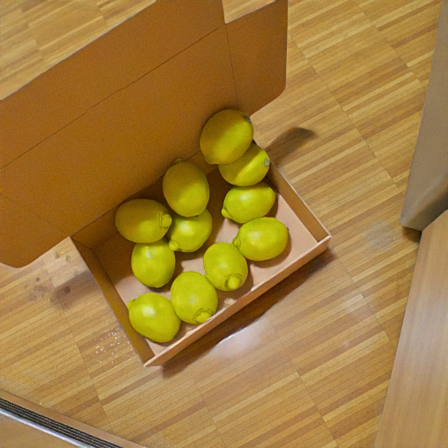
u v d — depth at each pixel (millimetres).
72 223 720
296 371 747
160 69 543
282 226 760
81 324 809
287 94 890
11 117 465
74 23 998
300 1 947
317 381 739
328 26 923
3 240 642
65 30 996
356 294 770
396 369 615
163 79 562
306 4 944
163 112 618
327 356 748
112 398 768
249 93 709
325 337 757
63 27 999
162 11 466
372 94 870
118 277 824
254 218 780
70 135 547
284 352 757
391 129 846
